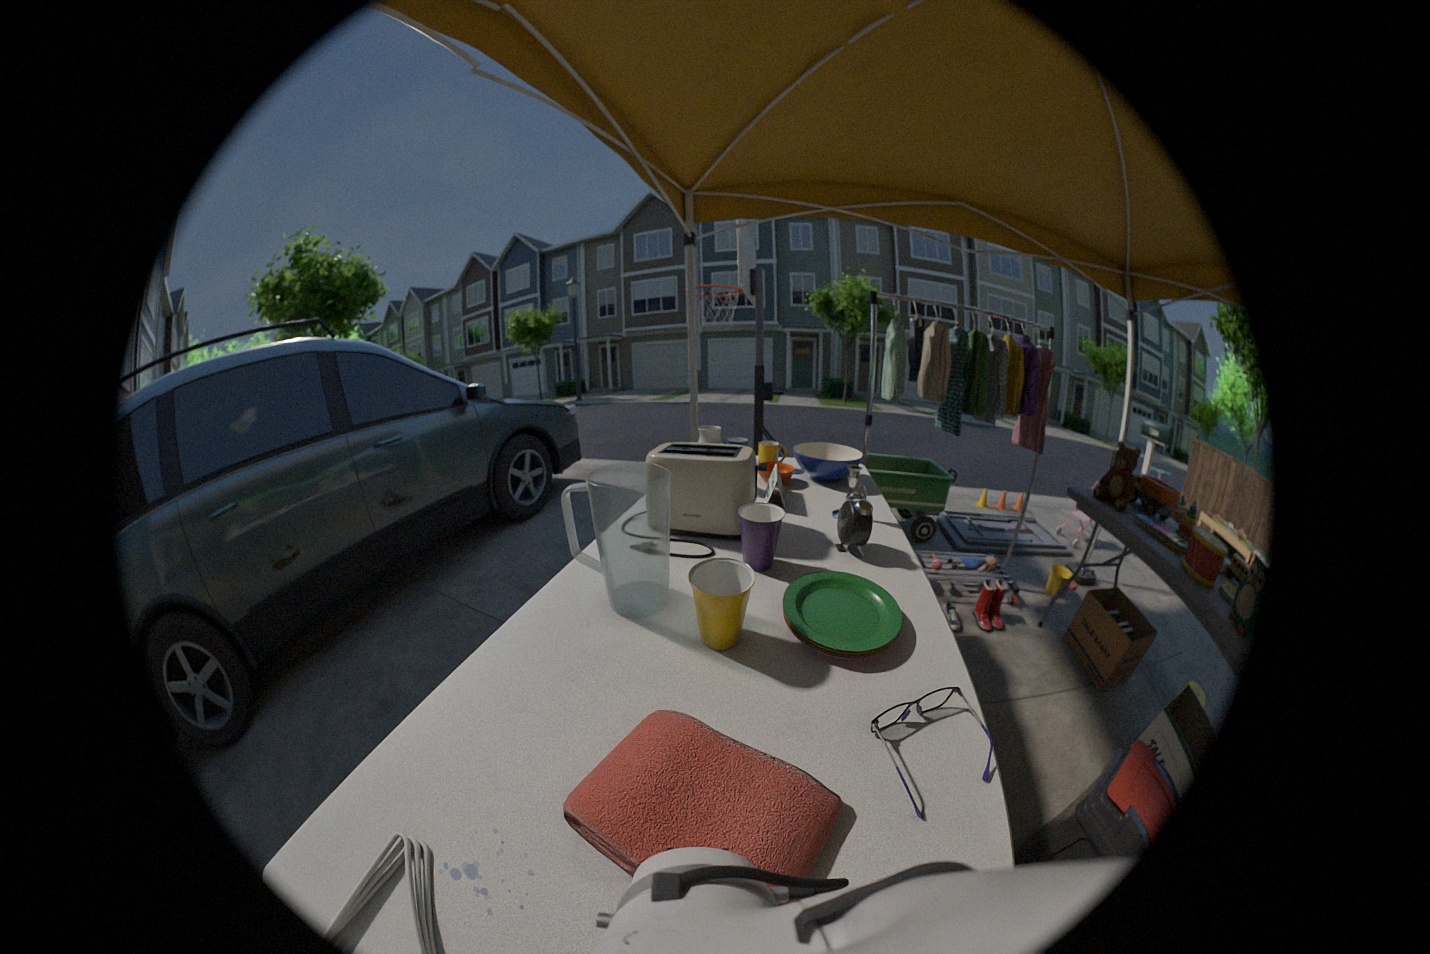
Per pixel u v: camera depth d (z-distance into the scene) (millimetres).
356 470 1185
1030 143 404
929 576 1695
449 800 208
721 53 480
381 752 229
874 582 541
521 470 2540
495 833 190
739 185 1333
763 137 976
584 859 185
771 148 1037
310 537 929
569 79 463
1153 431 1342
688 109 770
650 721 316
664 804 216
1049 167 449
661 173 1072
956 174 826
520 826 205
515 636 478
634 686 404
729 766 256
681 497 767
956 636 1227
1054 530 1951
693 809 214
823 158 1031
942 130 612
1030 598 1318
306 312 2603
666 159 1092
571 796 226
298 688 711
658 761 256
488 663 417
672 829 195
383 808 161
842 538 688
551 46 310
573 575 649
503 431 2210
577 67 452
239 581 521
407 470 1493
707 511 760
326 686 810
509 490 2338
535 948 79
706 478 735
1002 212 920
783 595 527
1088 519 1590
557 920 115
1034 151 428
